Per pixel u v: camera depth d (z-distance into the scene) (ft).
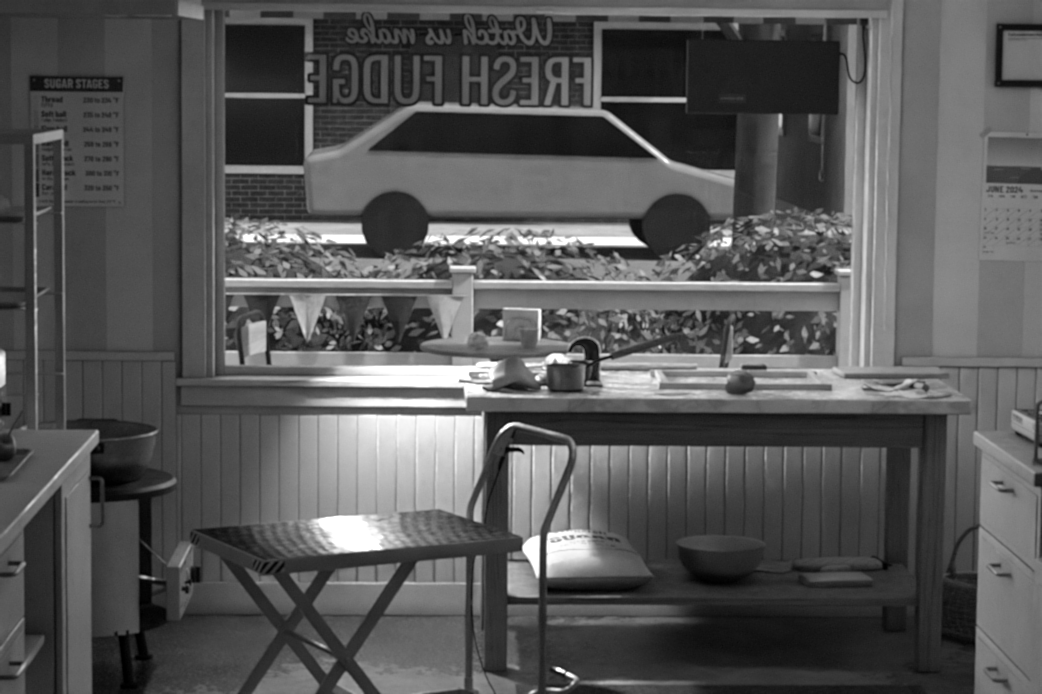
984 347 28.106
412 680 25.236
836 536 28.257
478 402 25.135
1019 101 27.826
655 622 27.975
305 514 28.028
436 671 25.619
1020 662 20.253
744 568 26.256
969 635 27.221
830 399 25.259
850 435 25.531
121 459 24.696
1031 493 19.886
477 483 22.775
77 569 20.444
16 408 27.793
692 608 28.270
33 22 27.371
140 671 25.480
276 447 27.938
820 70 27.840
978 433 21.608
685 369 27.368
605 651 26.571
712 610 28.280
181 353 27.810
